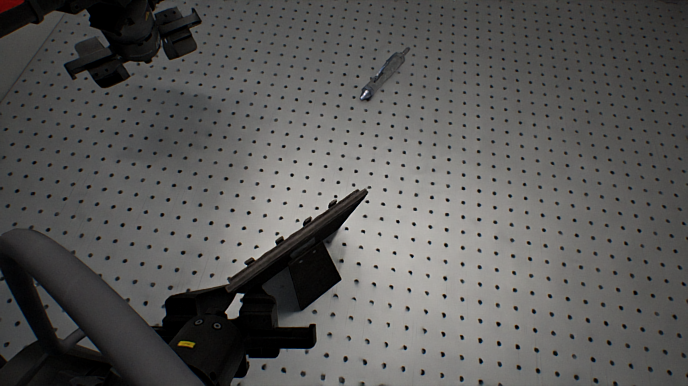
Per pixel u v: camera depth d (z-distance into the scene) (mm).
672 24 796
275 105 651
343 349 482
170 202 562
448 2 794
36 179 568
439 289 522
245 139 617
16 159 582
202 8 751
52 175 572
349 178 594
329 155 611
